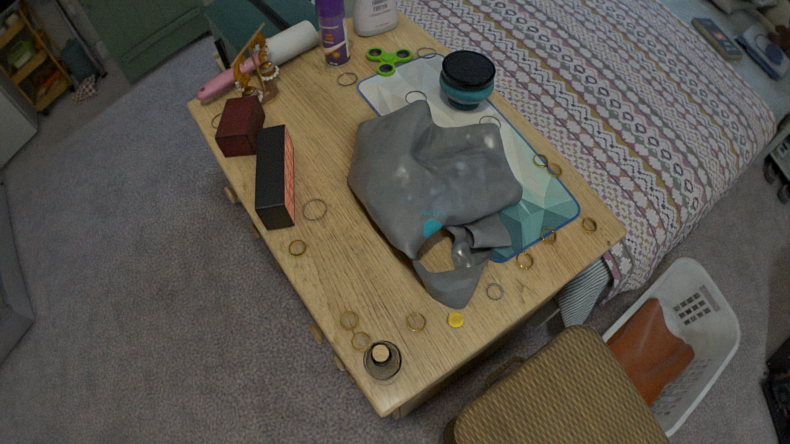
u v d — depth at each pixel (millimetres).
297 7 866
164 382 1327
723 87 943
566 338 791
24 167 1620
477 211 520
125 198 1522
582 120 883
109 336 1370
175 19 1515
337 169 584
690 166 845
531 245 549
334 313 530
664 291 1316
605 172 844
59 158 1612
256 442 1278
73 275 1438
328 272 544
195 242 1458
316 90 626
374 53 648
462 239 538
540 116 885
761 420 1249
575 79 915
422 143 543
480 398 769
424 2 1000
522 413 757
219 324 1377
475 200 525
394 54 633
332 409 1305
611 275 837
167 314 1389
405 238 487
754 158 1004
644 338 1278
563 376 773
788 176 1381
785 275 1407
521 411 758
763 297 1381
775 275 1407
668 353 1296
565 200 567
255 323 1377
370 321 527
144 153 1579
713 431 1251
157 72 1723
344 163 586
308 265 547
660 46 979
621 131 872
